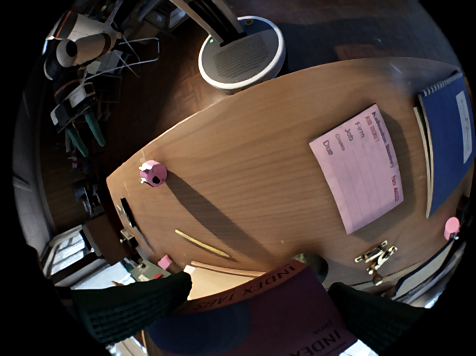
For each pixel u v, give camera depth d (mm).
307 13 575
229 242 225
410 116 92
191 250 276
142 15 445
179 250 298
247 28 535
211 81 663
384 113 110
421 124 80
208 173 210
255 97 165
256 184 186
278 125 162
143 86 1238
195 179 222
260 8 672
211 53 631
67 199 1843
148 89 1207
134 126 1403
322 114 142
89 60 125
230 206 208
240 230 211
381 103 109
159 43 1062
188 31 915
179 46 977
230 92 718
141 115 1311
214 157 201
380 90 106
